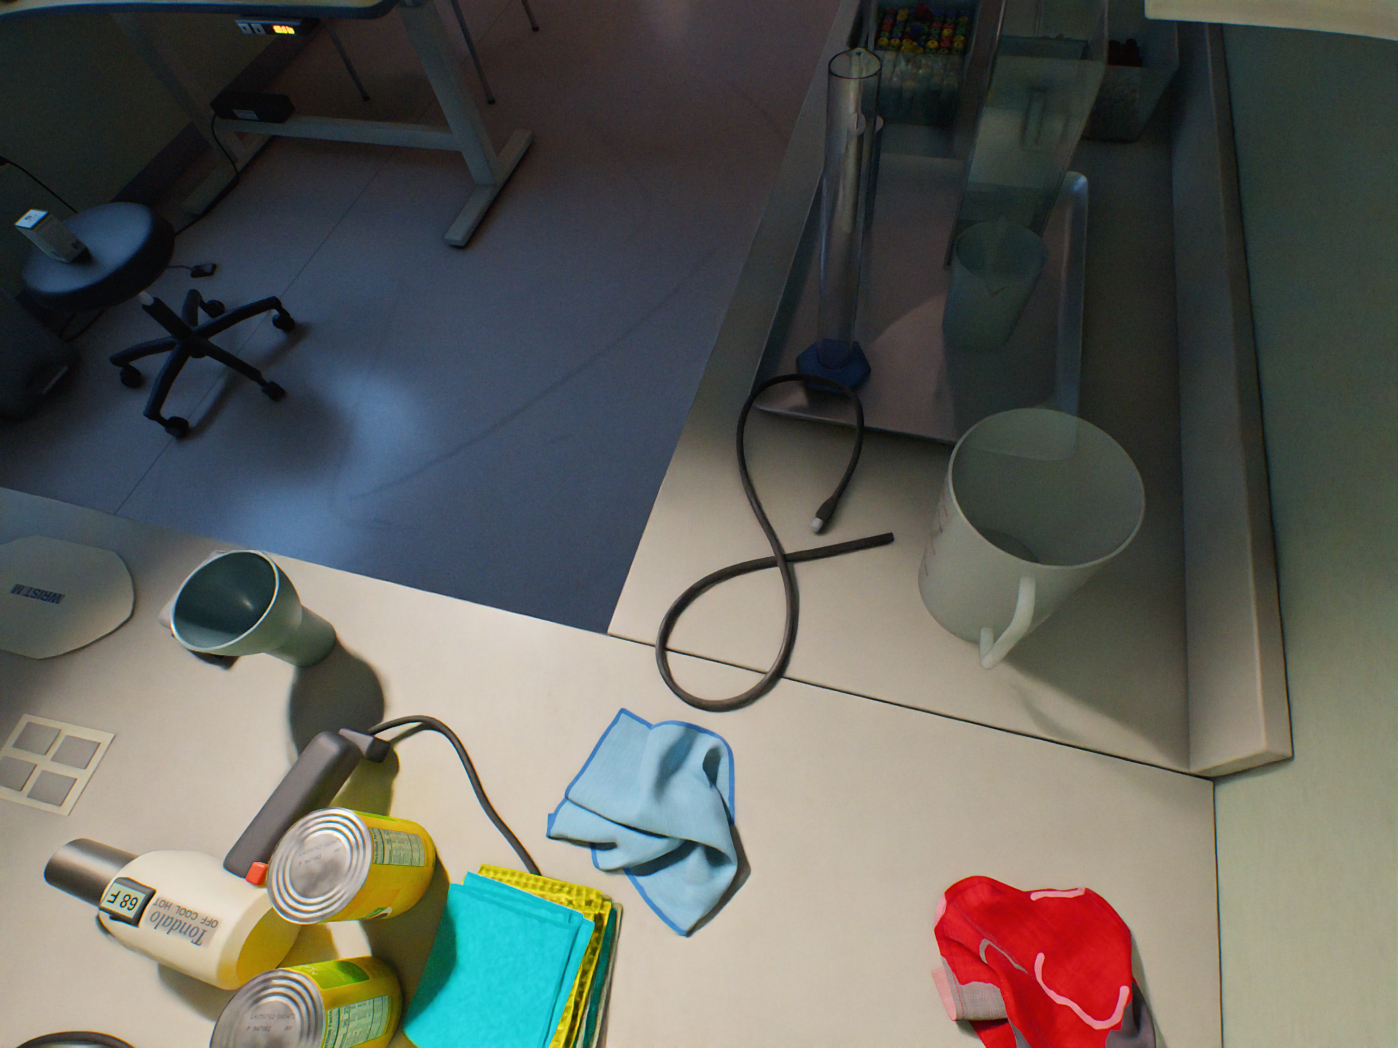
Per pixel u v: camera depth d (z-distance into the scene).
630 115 2.589
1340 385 0.493
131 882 0.507
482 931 0.523
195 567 0.726
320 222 2.446
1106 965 0.489
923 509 0.684
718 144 2.457
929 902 0.526
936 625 0.628
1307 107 0.614
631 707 0.617
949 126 0.966
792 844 0.553
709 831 0.536
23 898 0.583
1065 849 0.534
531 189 2.427
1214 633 0.556
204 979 0.490
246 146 2.640
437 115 2.704
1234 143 0.757
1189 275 0.757
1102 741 0.569
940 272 0.830
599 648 0.645
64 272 1.667
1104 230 0.845
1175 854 0.526
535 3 3.064
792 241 0.881
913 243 0.857
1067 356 0.745
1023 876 0.528
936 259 0.841
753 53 2.720
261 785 0.612
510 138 2.510
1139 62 0.960
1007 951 0.501
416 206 2.440
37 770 0.635
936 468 0.705
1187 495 0.655
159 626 0.697
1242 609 0.523
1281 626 0.505
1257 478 0.559
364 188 2.519
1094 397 0.730
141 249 1.701
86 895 0.527
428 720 0.617
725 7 2.907
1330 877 0.408
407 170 2.548
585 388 1.971
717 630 0.644
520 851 0.561
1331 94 0.578
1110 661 0.599
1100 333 0.770
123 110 2.431
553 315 2.120
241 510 1.876
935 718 0.590
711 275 2.143
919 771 0.571
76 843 0.551
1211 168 0.754
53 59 2.193
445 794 0.595
